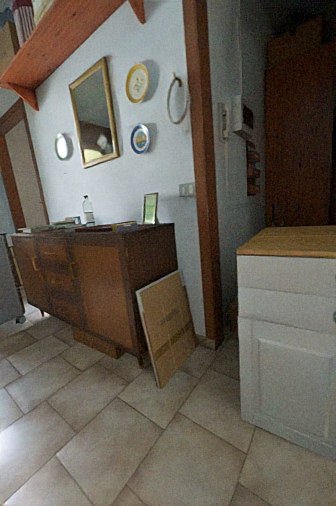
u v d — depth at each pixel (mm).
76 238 1309
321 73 1917
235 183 1726
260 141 2223
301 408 801
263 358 839
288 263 715
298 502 688
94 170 1762
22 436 991
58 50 1559
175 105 1208
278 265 733
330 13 2225
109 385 1230
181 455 851
